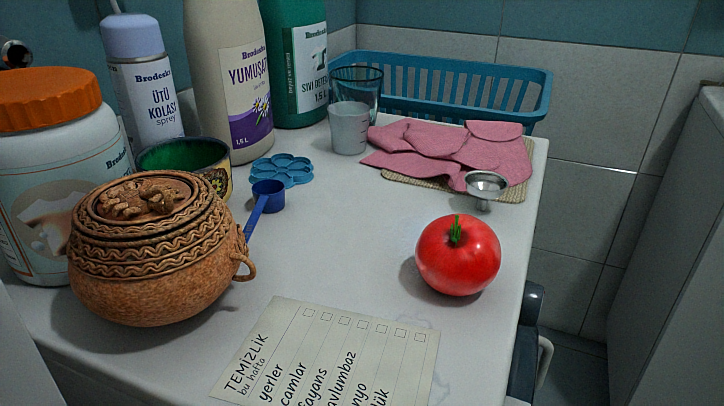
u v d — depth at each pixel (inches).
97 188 13.98
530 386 21.30
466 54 46.61
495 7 43.50
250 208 20.62
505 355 13.71
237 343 13.92
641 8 39.14
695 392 36.55
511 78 43.06
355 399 12.31
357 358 13.48
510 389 20.84
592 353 55.53
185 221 12.60
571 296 55.38
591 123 45.12
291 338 14.10
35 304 15.21
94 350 13.61
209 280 13.21
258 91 23.55
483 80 44.04
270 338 14.09
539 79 41.59
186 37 21.01
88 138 14.44
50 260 15.21
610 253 50.81
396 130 28.06
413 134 26.03
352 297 15.74
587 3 40.48
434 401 12.31
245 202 21.06
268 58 26.69
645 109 42.69
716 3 37.05
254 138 24.11
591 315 55.56
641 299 42.70
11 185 13.69
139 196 12.83
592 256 51.83
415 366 13.27
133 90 18.66
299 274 16.74
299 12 25.53
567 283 54.74
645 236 46.15
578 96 44.40
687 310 33.53
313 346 13.84
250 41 22.08
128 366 13.13
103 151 15.04
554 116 46.16
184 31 21.04
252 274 14.04
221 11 20.43
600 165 46.70
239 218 19.90
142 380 12.75
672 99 41.45
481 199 20.10
